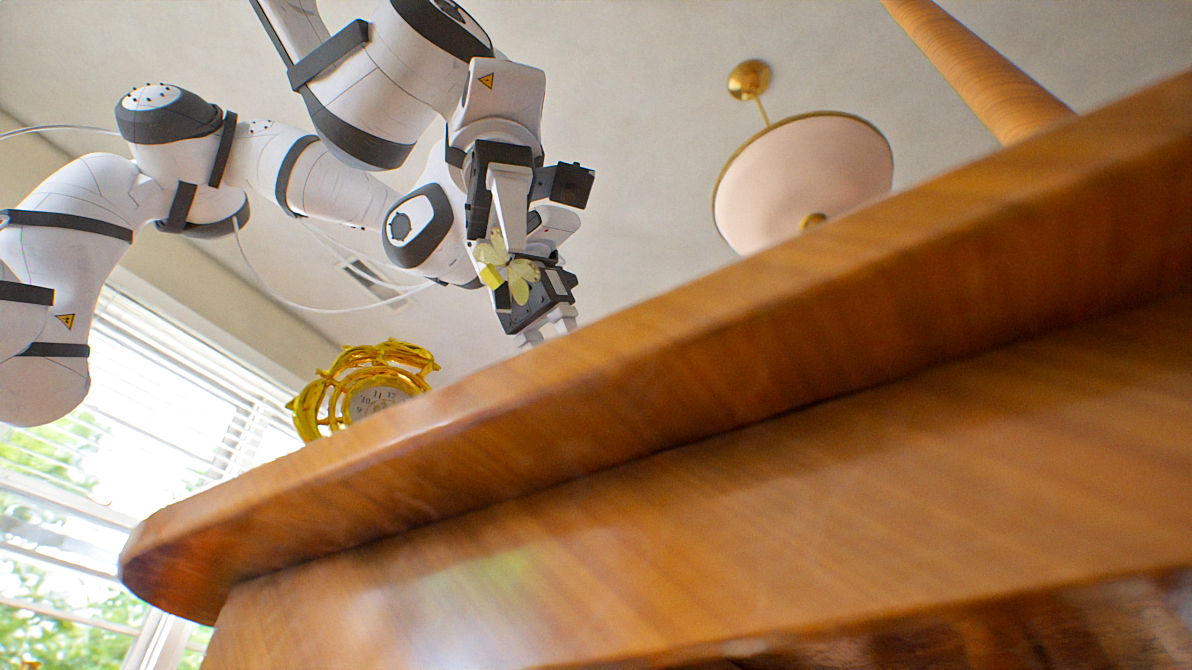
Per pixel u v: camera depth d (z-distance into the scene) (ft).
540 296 2.060
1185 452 0.506
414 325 8.850
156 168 2.518
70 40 5.781
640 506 0.768
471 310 8.612
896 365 0.666
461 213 2.179
